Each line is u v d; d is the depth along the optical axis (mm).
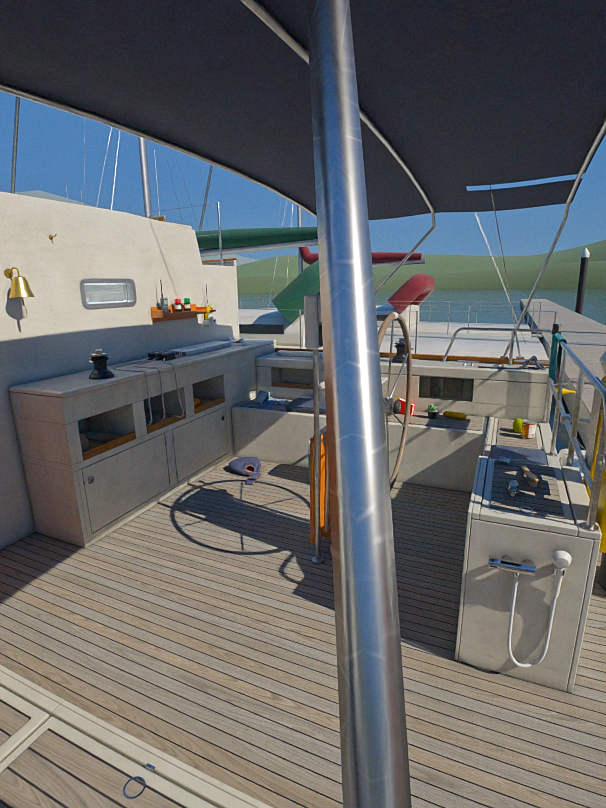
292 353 4276
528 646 1632
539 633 1603
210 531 2787
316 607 2099
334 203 64
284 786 1324
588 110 1726
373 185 2843
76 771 946
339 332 60
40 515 2743
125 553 2566
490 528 1591
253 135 1950
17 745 1013
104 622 2023
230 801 887
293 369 4334
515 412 3400
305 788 1317
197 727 1518
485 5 1031
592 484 1443
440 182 2779
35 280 2684
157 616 2058
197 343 4172
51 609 2109
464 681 1674
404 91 1546
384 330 1969
